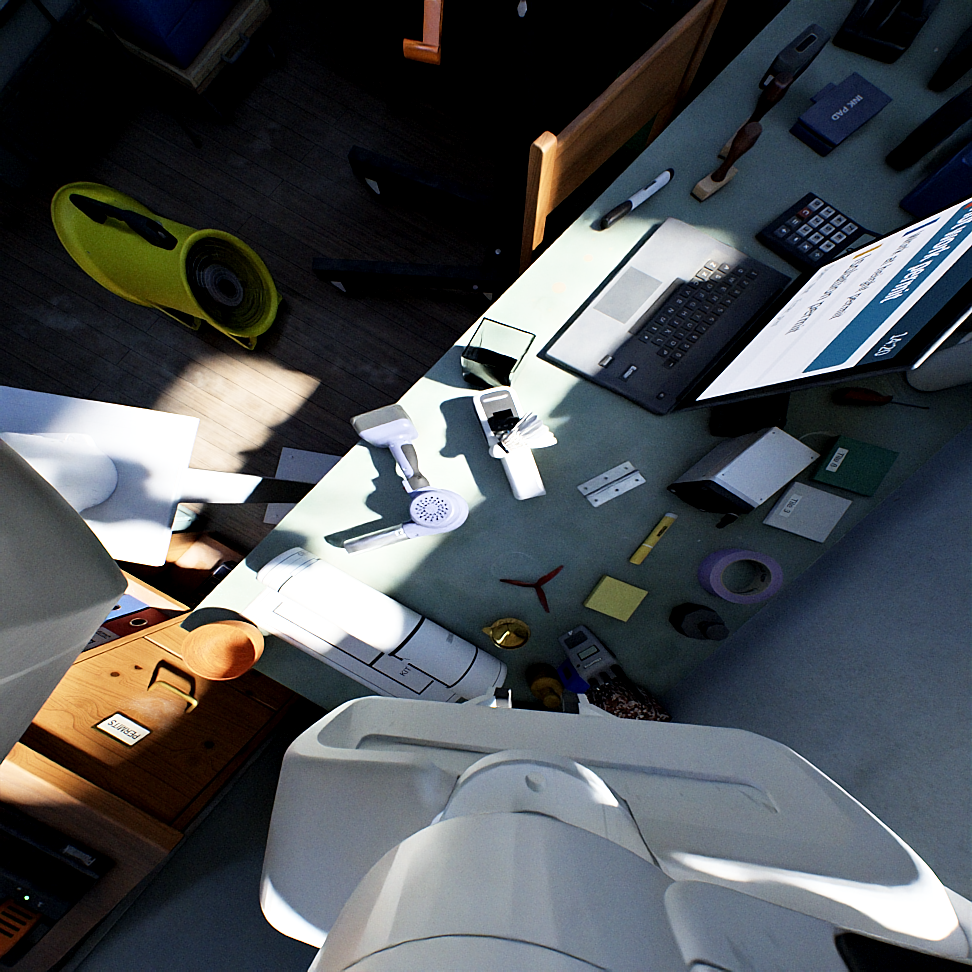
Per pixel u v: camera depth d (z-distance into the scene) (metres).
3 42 1.004
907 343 0.245
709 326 0.439
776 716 0.388
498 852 0.051
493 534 0.477
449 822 0.060
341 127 1.179
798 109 0.436
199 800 0.489
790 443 0.381
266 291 1.097
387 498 0.478
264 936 0.602
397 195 1.186
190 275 0.940
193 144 1.195
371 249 1.199
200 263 0.903
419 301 1.204
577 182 0.445
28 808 0.415
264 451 1.249
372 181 1.116
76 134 1.204
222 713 0.627
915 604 0.370
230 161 1.195
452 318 1.204
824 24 0.430
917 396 0.451
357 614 0.415
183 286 0.863
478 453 0.471
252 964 0.566
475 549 0.479
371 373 1.223
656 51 0.364
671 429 0.462
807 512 0.456
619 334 0.443
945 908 0.062
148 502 0.475
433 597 0.484
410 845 0.058
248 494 0.778
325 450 1.243
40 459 0.401
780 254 0.443
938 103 0.431
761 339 0.391
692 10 0.361
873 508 0.461
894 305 0.277
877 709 0.328
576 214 1.174
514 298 0.458
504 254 1.046
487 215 1.071
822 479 0.453
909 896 0.063
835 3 0.428
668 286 0.438
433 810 0.084
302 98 1.177
